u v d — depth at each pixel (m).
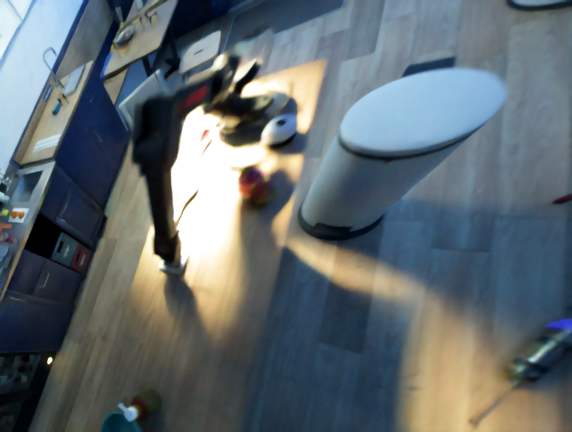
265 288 0.526
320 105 1.506
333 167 0.936
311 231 1.301
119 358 0.687
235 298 0.556
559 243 0.850
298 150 0.582
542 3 1.057
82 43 2.291
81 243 2.193
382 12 1.470
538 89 0.997
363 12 1.539
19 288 1.626
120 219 2.257
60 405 1.946
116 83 2.338
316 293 1.208
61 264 2.015
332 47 1.585
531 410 0.780
